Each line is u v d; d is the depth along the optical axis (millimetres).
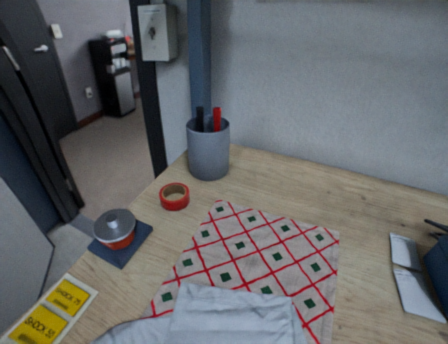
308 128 471
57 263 1182
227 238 334
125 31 2788
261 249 319
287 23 374
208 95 477
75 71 2364
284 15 368
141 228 331
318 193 420
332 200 405
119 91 2689
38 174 1175
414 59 325
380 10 308
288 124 483
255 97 478
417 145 395
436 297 251
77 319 224
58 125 2341
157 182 434
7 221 862
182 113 568
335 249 317
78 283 258
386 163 441
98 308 237
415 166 417
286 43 395
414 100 357
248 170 473
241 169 475
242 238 335
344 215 374
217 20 414
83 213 1524
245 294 262
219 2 392
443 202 399
